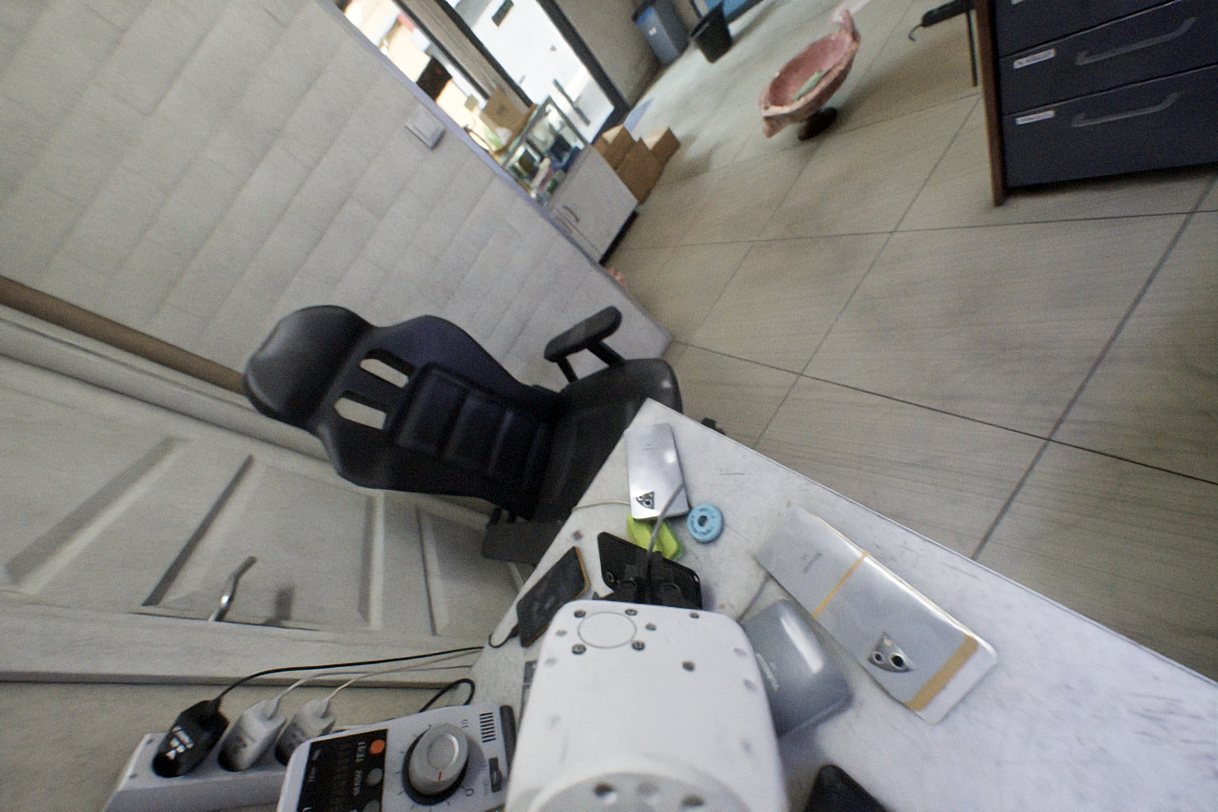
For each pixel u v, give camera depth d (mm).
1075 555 717
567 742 124
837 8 2282
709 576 406
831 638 311
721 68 3133
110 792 366
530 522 806
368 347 955
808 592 329
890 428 1033
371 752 406
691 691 144
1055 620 239
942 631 262
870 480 1008
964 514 850
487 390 1122
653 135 2997
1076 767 211
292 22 956
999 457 854
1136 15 692
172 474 813
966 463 889
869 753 267
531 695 146
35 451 685
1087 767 209
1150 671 209
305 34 971
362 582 862
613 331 996
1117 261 872
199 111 924
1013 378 902
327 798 365
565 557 560
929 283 1142
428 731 429
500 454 1113
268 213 1038
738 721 134
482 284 1366
